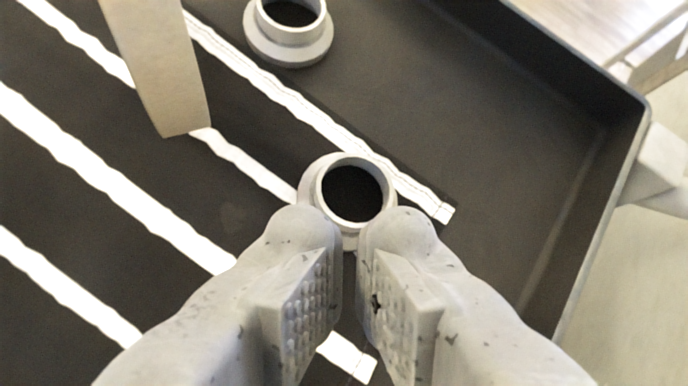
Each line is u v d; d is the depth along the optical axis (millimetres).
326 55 209
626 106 215
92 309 147
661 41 1629
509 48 229
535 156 216
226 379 63
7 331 140
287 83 197
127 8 90
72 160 163
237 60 195
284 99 193
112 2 88
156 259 158
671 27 1673
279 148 184
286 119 190
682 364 237
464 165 204
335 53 210
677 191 206
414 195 191
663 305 275
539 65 226
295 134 189
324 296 96
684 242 295
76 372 140
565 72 220
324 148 189
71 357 141
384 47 219
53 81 173
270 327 73
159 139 174
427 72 219
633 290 307
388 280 85
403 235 93
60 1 186
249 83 192
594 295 342
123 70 181
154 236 160
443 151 204
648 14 1670
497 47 232
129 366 58
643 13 1665
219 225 167
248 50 198
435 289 77
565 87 227
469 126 213
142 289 153
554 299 169
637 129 201
